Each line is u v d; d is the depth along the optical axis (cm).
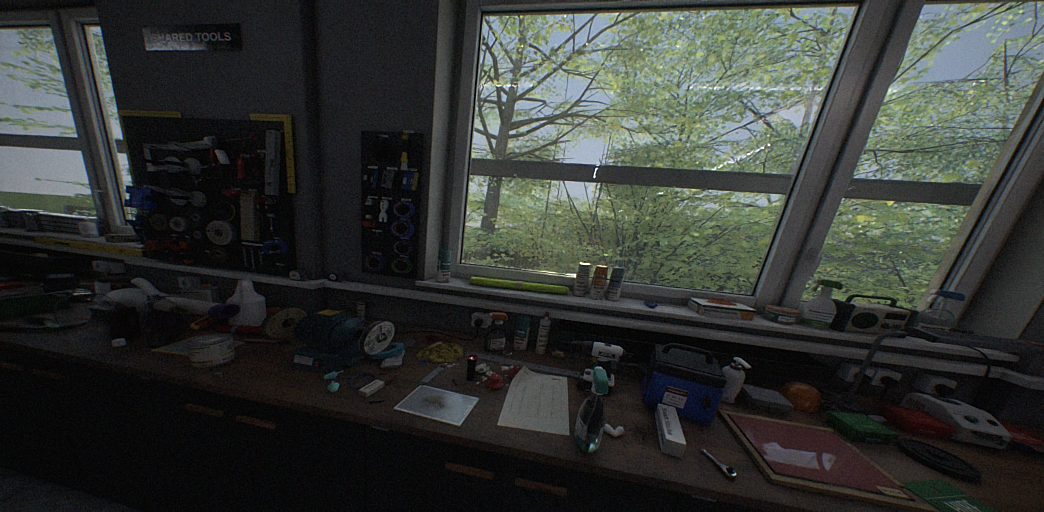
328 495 87.5
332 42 116.0
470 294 131.5
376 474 81.7
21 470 117.8
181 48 121.3
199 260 145.4
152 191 136.8
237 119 124.9
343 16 112.9
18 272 168.7
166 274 153.8
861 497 62.5
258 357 99.6
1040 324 94.7
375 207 127.9
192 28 118.4
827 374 101.6
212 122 125.6
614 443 73.6
